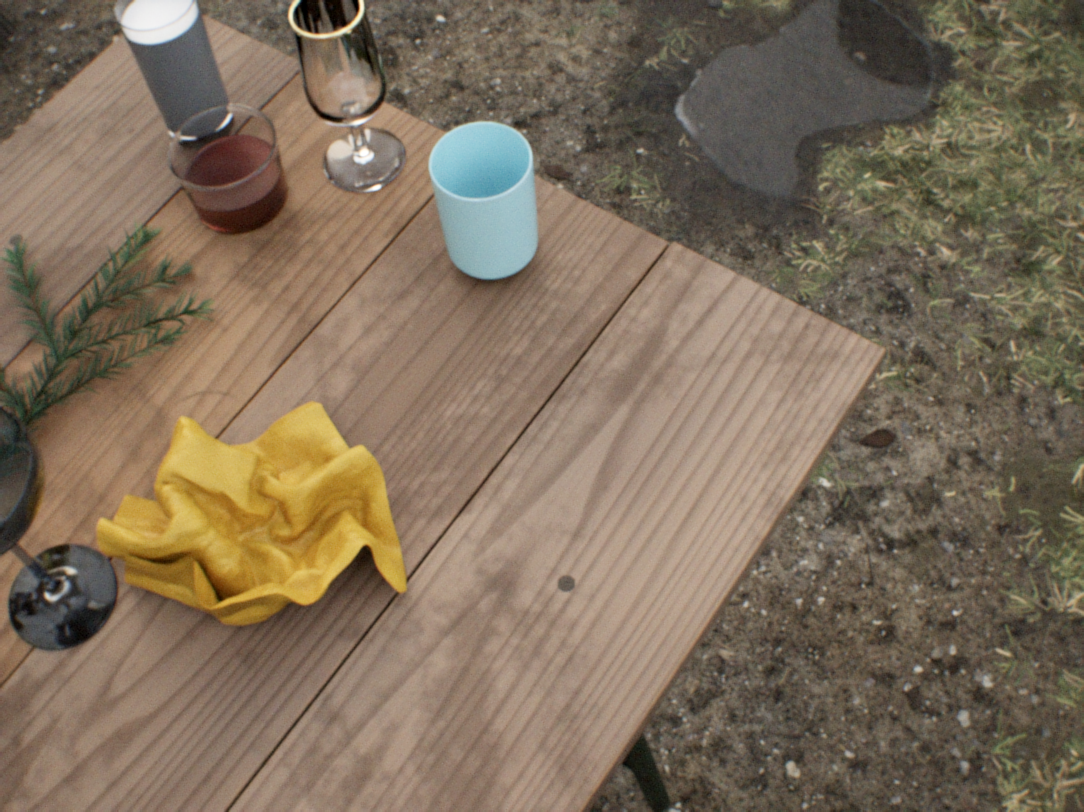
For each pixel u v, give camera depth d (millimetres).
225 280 967
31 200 1021
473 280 951
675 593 820
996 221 1880
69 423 913
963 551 1628
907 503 1667
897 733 1519
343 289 955
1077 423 1706
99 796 778
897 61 2050
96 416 915
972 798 1474
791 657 1576
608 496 857
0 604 846
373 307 945
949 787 1483
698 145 1987
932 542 1637
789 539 1653
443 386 907
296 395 912
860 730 1525
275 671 811
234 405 911
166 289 966
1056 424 1708
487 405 897
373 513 840
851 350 900
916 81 2026
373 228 981
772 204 1921
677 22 2123
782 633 1592
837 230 1890
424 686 800
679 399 889
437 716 790
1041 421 1712
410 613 825
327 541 820
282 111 1048
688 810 1493
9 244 1000
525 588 828
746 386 891
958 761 1497
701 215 1919
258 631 826
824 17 2109
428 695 797
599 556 836
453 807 762
